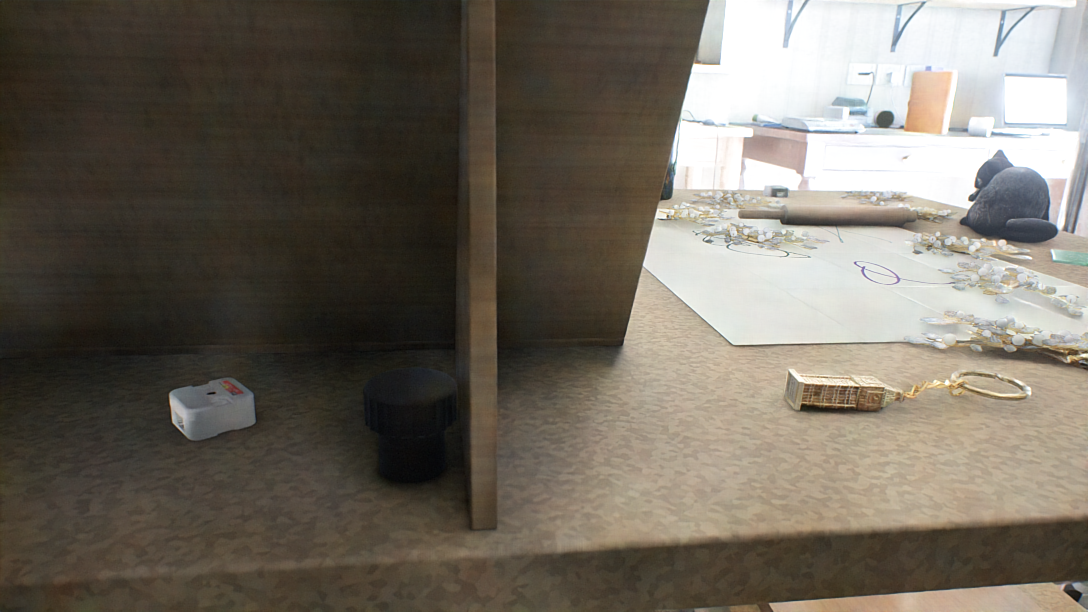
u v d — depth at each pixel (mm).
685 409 304
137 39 240
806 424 294
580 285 340
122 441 262
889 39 3132
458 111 271
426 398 232
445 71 259
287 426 278
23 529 211
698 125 2763
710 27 3164
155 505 225
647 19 254
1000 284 475
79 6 231
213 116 261
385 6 241
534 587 213
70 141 262
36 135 259
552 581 214
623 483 246
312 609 205
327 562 202
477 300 212
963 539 231
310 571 201
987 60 3220
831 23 3078
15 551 201
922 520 230
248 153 273
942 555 231
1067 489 251
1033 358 376
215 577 198
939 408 313
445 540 212
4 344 325
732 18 3014
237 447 261
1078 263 590
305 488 237
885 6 3089
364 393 240
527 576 212
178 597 198
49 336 325
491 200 211
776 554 222
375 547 208
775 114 3154
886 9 3094
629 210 312
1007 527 232
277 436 270
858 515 232
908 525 228
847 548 225
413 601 209
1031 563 238
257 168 278
